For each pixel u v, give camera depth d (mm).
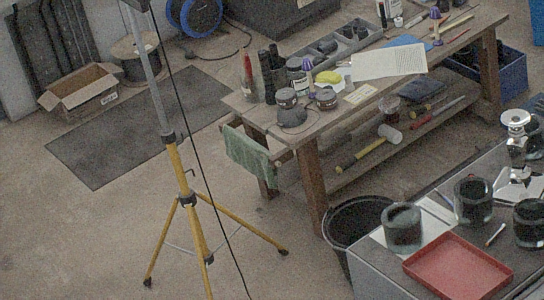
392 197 4248
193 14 5408
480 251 2588
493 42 4272
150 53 5318
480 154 4170
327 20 5525
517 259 2574
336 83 4043
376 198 3898
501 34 5083
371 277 2691
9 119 5360
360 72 4079
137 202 4562
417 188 4121
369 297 2764
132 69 5333
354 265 2742
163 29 5661
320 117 3887
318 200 4012
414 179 4313
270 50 4015
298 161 3944
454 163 4344
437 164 4362
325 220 4080
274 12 5286
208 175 4619
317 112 3913
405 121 4396
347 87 3976
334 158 4293
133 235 4381
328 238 3761
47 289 4203
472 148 4401
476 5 4329
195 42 5614
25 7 5108
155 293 4061
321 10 5492
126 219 4479
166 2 5603
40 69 5298
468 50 4766
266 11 5340
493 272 2552
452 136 4497
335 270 3967
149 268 4029
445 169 4325
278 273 4017
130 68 5339
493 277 2538
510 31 5089
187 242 4275
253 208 4370
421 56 4083
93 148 4971
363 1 5617
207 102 5097
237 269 4082
